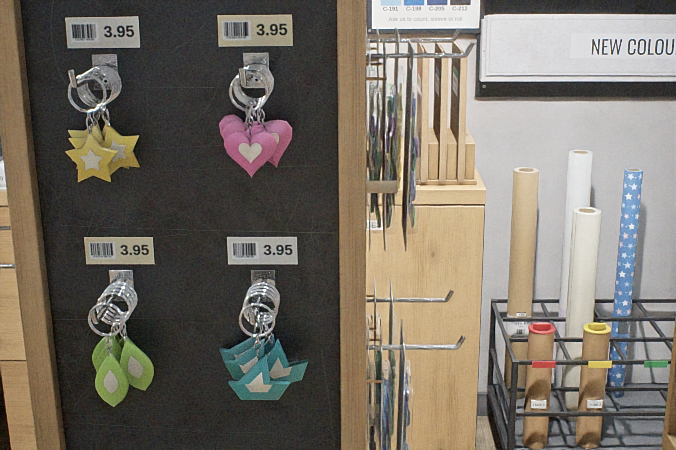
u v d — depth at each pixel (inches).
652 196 111.28
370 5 105.08
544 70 104.93
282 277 31.59
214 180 30.69
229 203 30.90
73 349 32.57
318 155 30.36
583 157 104.60
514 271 108.78
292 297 31.79
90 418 33.33
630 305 109.93
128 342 31.00
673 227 112.31
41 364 32.12
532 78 105.39
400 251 89.11
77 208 31.09
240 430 33.29
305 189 30.69
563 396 107.54
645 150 109.72
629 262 108.10
